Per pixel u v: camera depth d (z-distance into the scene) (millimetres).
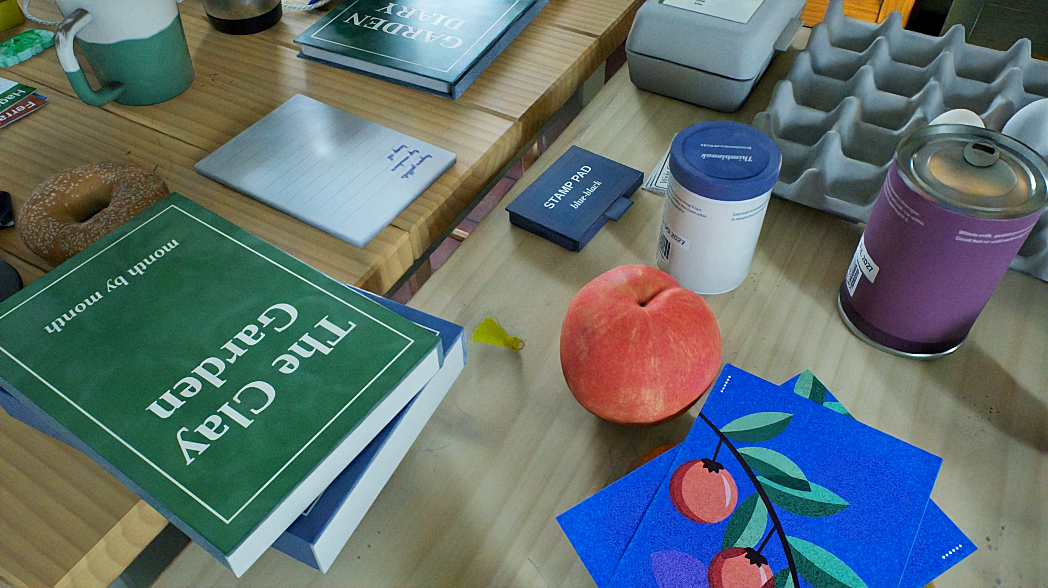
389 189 539
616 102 653
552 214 538
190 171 566
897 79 643
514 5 695
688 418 441
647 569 353
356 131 585
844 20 688
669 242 489
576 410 445
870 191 555
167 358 384
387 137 579
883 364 465
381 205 527
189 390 371
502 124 601
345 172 552
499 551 389
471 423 440
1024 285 507
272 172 553
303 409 362
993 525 396
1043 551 387
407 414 389
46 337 394
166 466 343
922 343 456
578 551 361
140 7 566
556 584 378
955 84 626
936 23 2168
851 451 376
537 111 626
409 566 385
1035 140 540
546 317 493
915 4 2149
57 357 385
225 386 372
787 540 355
